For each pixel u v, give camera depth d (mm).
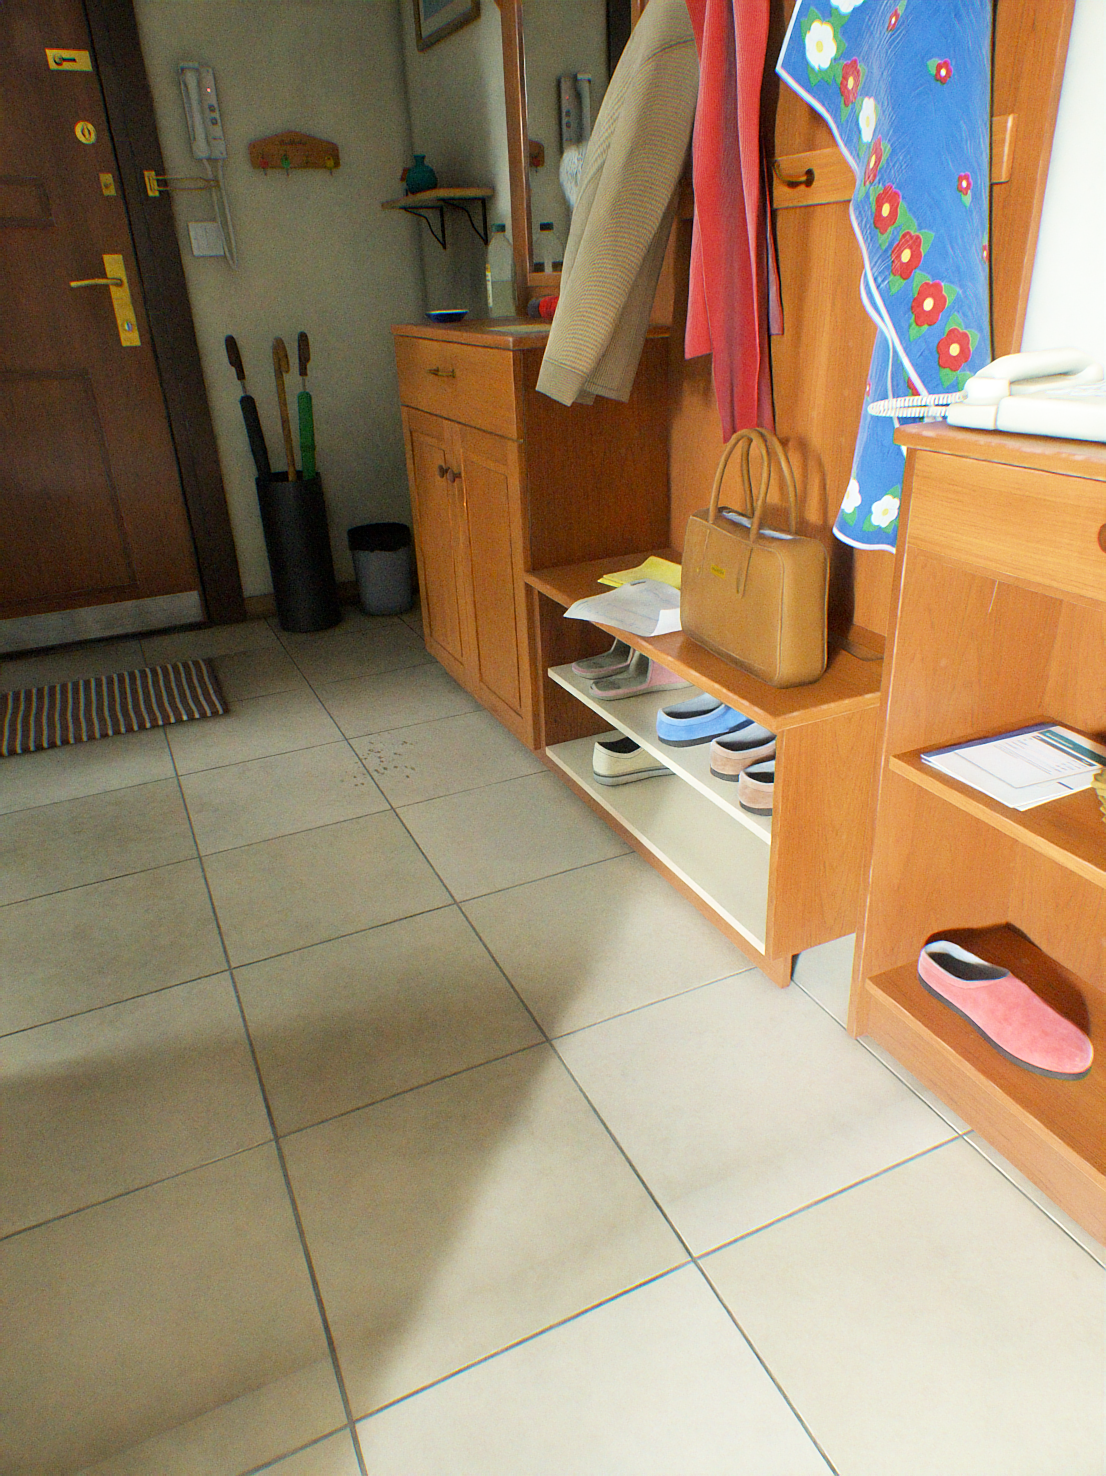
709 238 1600
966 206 1174
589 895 1829
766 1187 1242
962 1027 1326
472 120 2651
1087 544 945
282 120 2927
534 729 2195
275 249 3038
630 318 1779
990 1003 1290
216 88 2836
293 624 3241
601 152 1678
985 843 1425
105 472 3059
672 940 1697
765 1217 1204
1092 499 931
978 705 1312
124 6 2672
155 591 3248
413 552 3564
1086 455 918
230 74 2837
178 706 2713
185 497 3225
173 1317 1125
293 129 2947
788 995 1559
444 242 3003
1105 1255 1145
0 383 2872
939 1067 1344
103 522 3111
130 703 2748
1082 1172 1157
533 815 2104
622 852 1957
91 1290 1161
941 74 1147
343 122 2993
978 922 1487
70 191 2780
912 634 1215
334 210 3066
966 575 1216
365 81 2979
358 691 2775
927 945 1404
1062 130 1186
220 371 3096
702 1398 1020
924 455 1102
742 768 1613
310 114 2951
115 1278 1173
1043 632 1312
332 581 3254
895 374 1295
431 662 2955
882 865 1350
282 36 2856
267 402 3184
